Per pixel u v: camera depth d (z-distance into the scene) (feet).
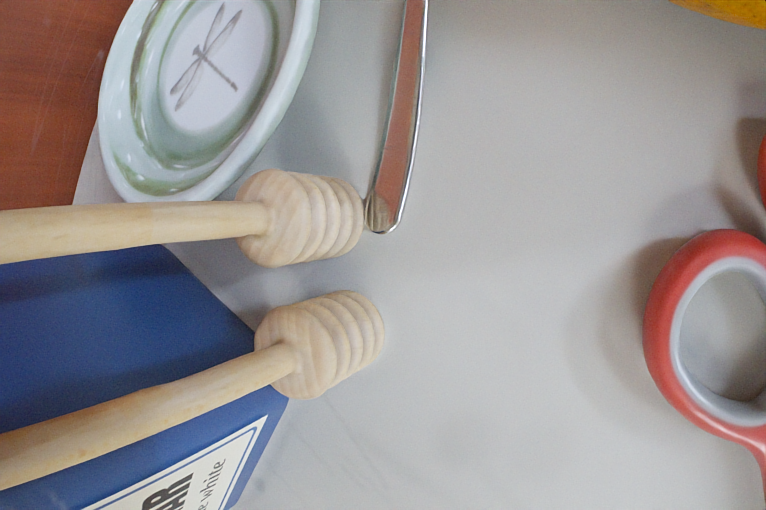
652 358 0.221
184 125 0.381
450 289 0.311
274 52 0.322
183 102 0.381
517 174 0.281
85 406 0.204
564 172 0.267
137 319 0.304
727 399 0.206
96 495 0.177
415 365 0.329
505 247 0.291
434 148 0.305
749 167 0.200
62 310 0.257
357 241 0.334
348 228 0.313
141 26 0.375
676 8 0.205
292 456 0.397
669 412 0.242
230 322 0.373
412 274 0.323
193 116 0.375
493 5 0.271
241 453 0.334
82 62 0.499
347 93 0.331
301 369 0.269
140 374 0.257
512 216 0.286
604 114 0.249
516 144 0.279
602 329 0.265
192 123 0.376
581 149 0.259
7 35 0.338
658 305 0.217
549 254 0.277
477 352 0.306
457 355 0.313
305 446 0.387
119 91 0.393
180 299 0.361
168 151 0.387
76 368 0.224
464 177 0.298
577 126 0.259
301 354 0.268
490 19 0.274
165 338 0.305
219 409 0.286
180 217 0.198
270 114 0.275
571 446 0.278
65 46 0.450
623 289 0.256
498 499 0.307
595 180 0.258
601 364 0.266
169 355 0.292
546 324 0.282
